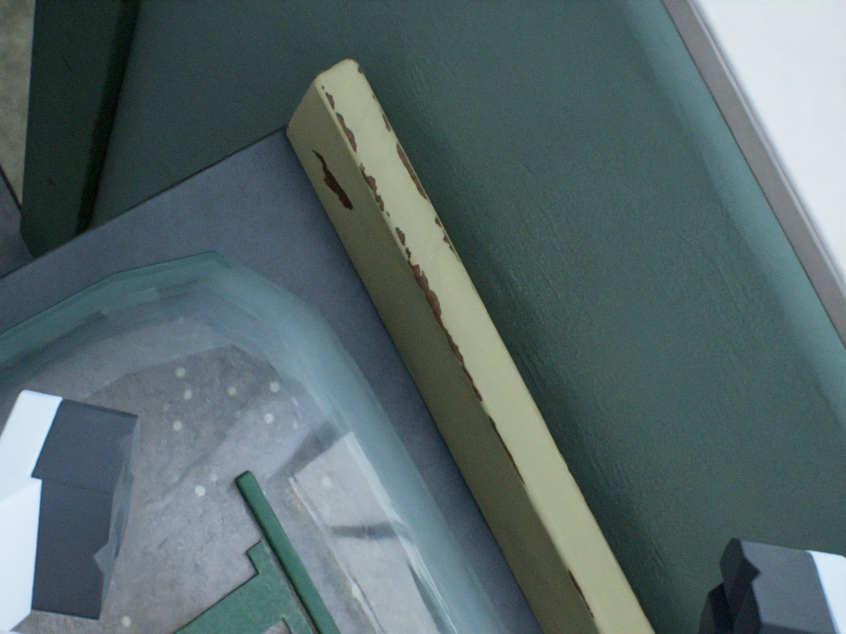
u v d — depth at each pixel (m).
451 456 0.474
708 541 0.407
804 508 0.355
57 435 0.164
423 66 0.433
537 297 0.435
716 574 0.412
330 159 0.450
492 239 0.444
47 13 0.789
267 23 0.533
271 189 0.474
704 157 0.328
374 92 0.474
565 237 0.402
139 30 0.688
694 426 0.385
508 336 0.466
